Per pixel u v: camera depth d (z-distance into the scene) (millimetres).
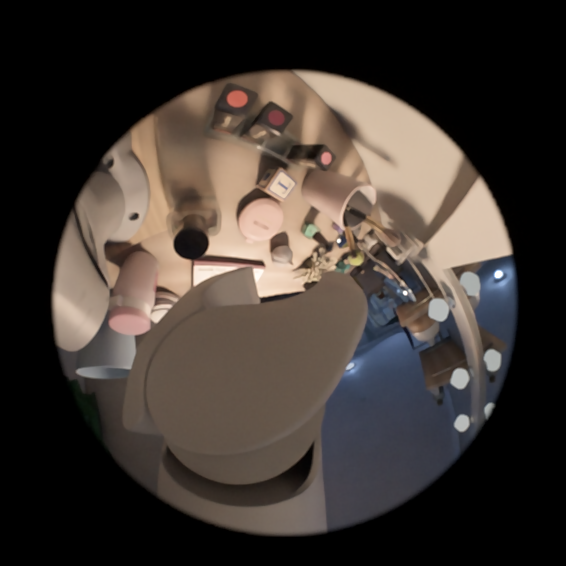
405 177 57
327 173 92
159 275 127
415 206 91
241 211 124
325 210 125
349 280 62
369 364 2349
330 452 668
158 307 140
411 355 1371
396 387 1060
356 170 110
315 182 106
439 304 125
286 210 162
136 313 60
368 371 2093
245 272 87
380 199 178
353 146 65
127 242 51
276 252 214
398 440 334
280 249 210
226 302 71
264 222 151
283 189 101
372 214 243
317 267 331
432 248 99
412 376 967
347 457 492
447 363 149
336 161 94
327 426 1196
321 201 117
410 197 85
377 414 871
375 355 2539
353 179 77
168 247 107
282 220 164
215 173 69
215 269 186
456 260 51
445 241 57
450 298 102
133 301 60
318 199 119
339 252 373
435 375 168
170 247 110
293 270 344
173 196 62
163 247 102
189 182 61
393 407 784
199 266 160
